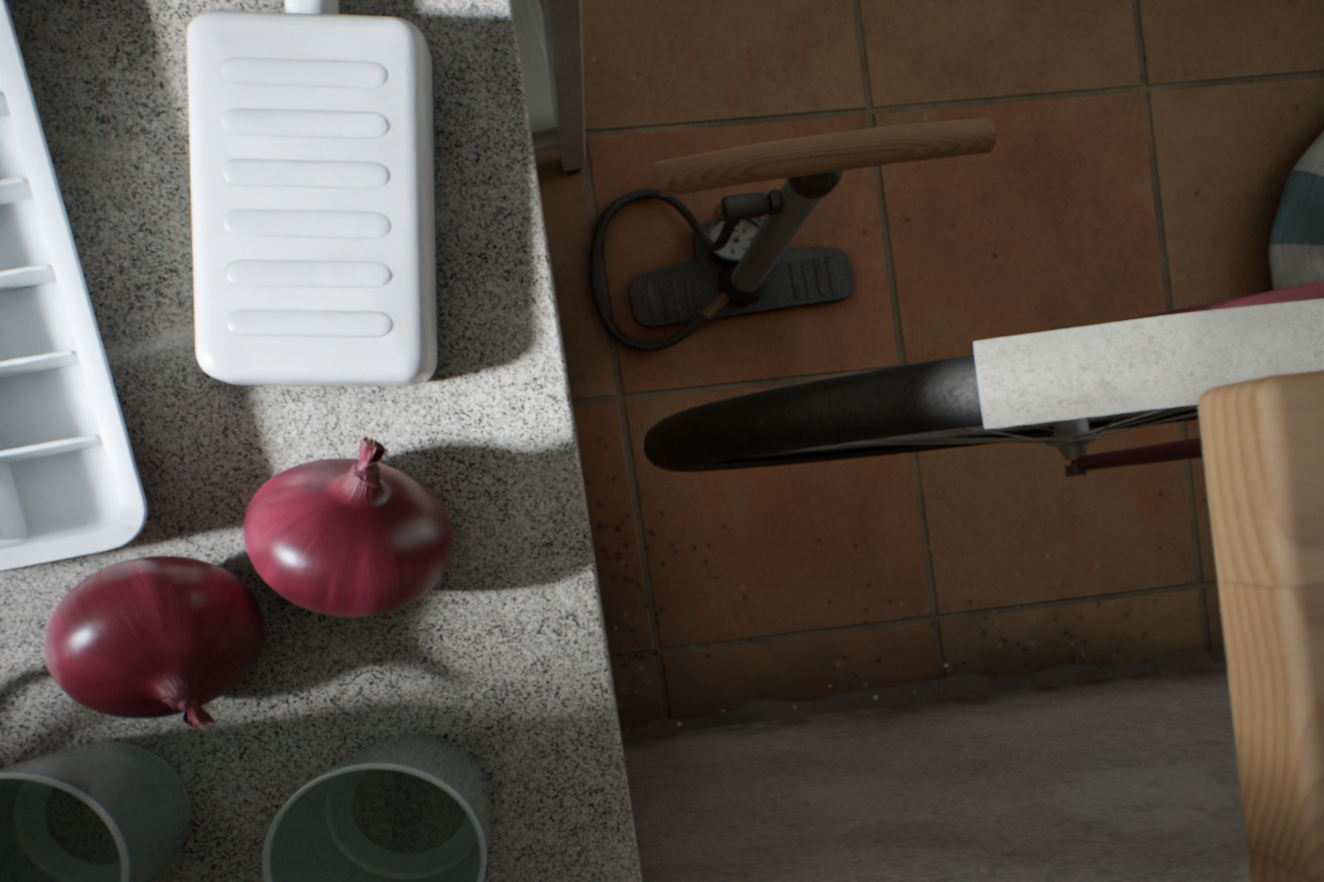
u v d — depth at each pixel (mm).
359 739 562
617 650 1472
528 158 554
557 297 1441
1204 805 950
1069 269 1503
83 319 507
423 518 510
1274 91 1517
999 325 1498
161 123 537
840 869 894
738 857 949
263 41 508
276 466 551
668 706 1485
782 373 1473
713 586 1480
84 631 478
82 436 539
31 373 535
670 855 970
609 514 1462
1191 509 1539
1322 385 180
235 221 510
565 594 567
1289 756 186
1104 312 1510
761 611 1488
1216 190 1517
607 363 1452
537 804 572
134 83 535
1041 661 1528
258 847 560
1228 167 1516
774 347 1471
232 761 556
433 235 539
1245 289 1528
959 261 1488
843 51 1459
